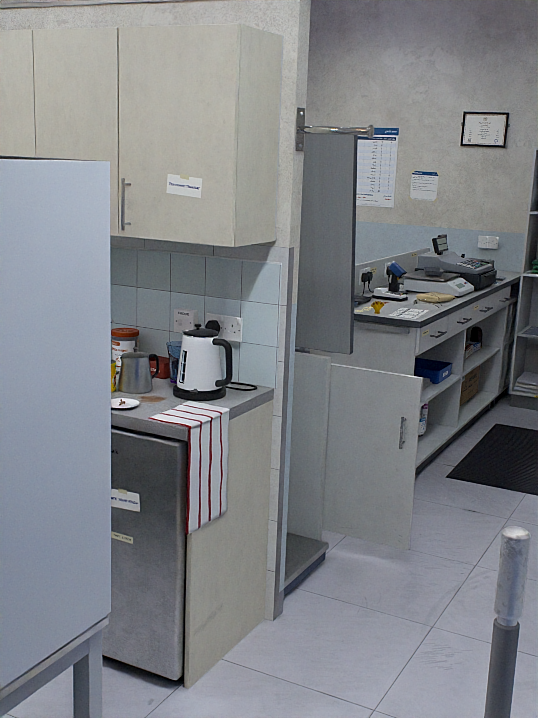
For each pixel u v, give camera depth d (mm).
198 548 2862
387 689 2979
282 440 3225
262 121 2873
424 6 6549
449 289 5270
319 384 3782
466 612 3502
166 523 2799
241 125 2760
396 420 3704
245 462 3068
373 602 3549
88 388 1787
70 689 2913
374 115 6873
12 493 1634
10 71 3087
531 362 6657
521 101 6359
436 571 3835
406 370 4552
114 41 2870
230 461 2971
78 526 1822
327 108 7039
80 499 1815
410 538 4154
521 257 6558
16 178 1533
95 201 1726
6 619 1669
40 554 1729
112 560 2933
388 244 7013
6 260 1539
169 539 2806
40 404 1667
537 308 6563
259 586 3309
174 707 2840
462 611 3508
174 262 3280
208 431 2806
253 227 2918
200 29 2720
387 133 6847
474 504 4592
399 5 6631
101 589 1924
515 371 6429
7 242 1535
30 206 1572
